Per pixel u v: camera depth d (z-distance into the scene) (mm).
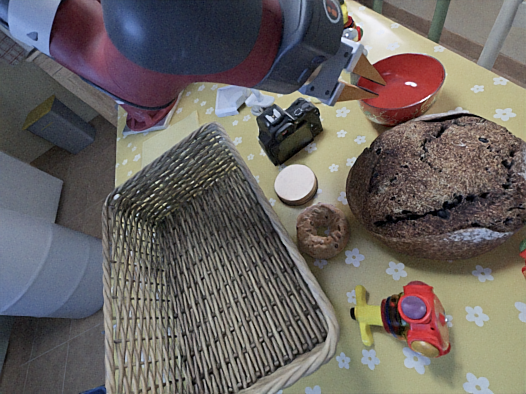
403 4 1516
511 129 355
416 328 249
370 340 297
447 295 298
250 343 359
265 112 456
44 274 1179
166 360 362
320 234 397
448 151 289
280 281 383
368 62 316
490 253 300
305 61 228
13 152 2756
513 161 266
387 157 327
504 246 298
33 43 248
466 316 283
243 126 599
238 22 180
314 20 195
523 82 1103
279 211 448
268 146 447
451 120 325
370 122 457
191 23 167
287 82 248
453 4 1223
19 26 233
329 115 505
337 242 354
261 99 540
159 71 197
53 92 2442
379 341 304
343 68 296
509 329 264
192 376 371
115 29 173
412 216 295
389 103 433
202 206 525
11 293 1097
